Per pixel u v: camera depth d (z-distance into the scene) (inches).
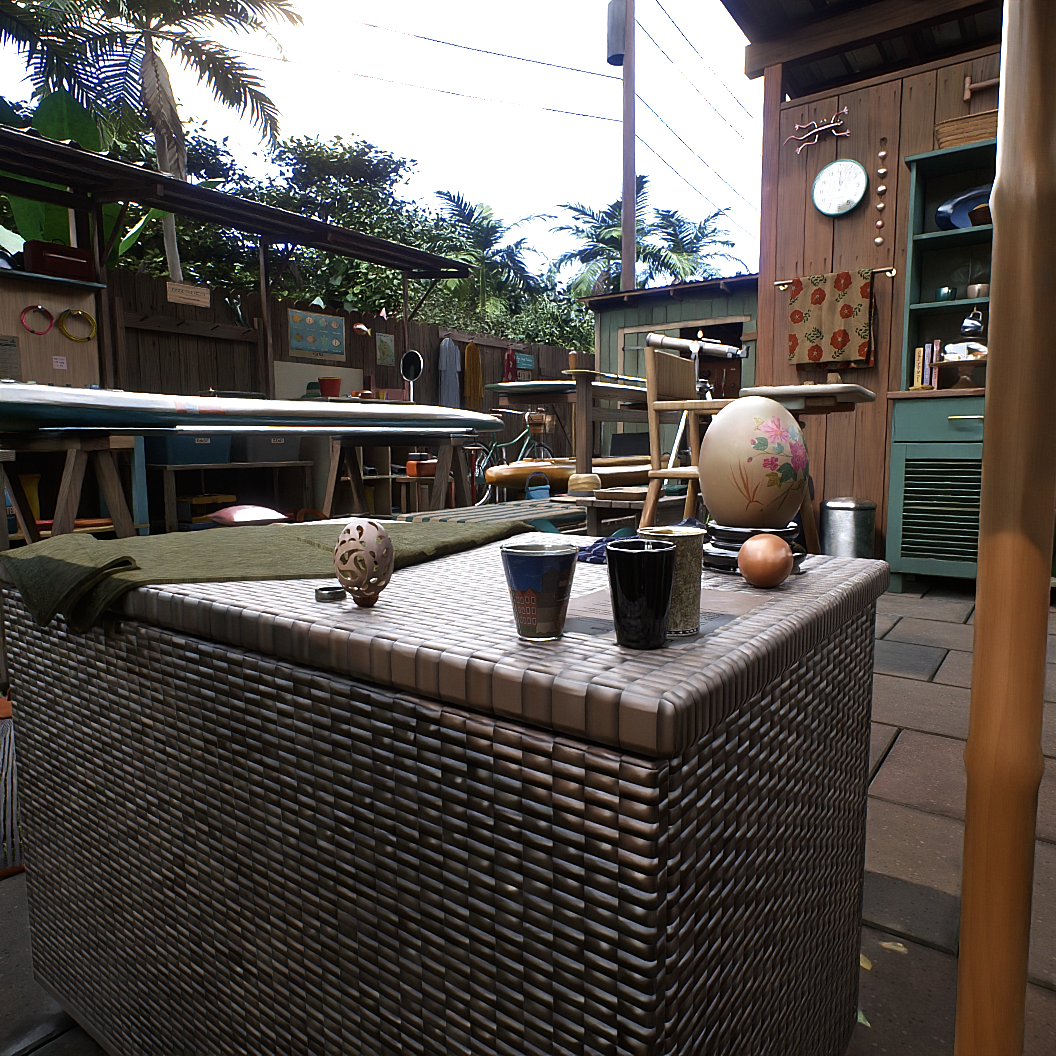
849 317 139.43
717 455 26.43
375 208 1288.18
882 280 138.71
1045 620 12.25
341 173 1425.45
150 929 27.01
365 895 19.53
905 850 47.26
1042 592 12.17
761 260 151.59
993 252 12.22
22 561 30.60
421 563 29.59
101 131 614.45
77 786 29.64
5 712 53.78
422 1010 18.61
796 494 26.20
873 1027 32.98
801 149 144.03
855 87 138.30
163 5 659.74
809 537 83.26
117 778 27.48
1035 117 11.44
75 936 31.13
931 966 36.78
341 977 20.47
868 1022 33.16
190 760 24.23
